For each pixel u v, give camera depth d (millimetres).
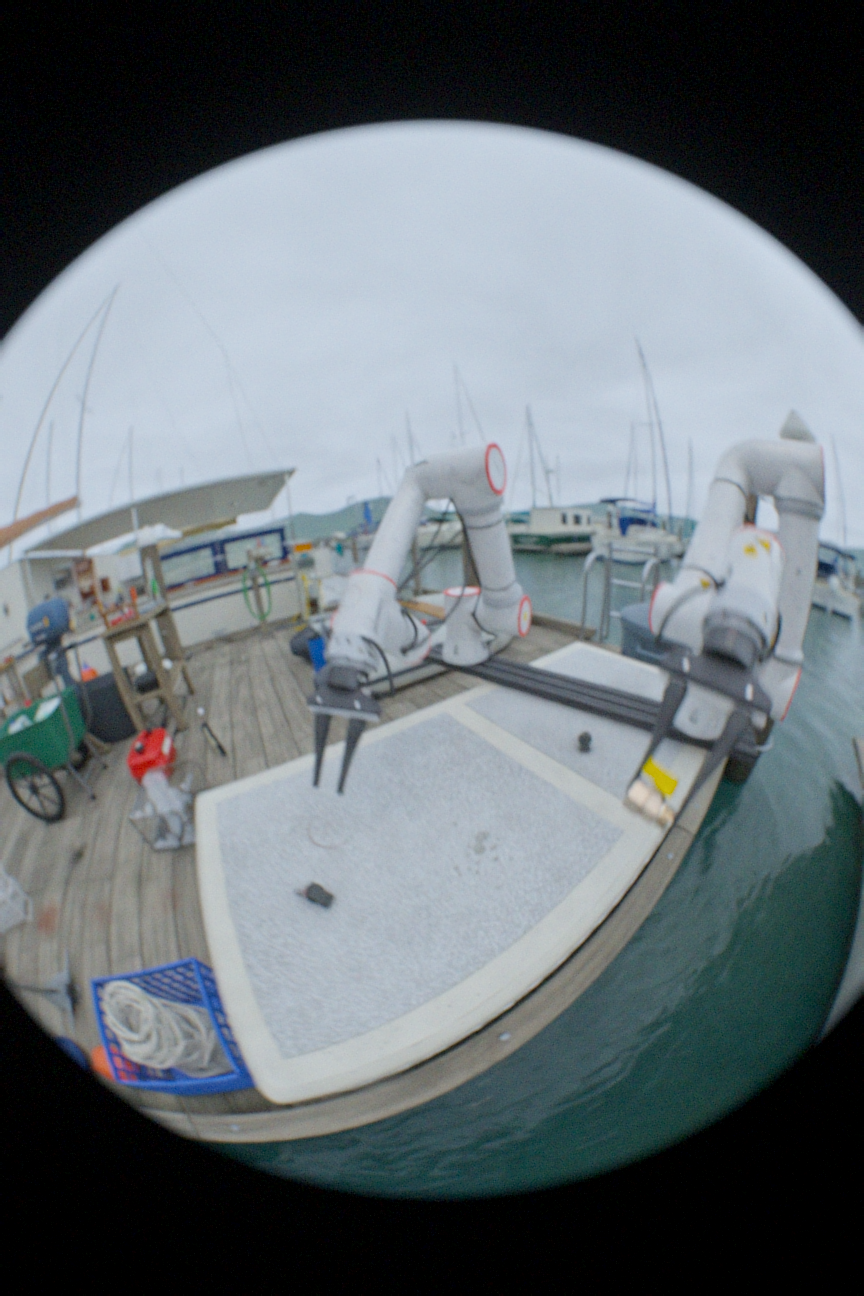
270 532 3864
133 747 1266
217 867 378
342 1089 108
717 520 341
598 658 1025
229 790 552
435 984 244
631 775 525
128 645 2972
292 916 322
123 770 1315
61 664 1266
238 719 1901
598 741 635
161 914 620
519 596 824
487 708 803
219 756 1530
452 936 305
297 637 2596
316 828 478
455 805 521
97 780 1181
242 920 300
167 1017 186
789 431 638
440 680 2264
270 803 527
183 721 1741
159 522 4239
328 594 5894
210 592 3529
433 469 602
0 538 1667
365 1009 210
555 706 782
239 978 217
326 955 274
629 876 345
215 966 224
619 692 755
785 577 322
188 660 3178
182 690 2361
